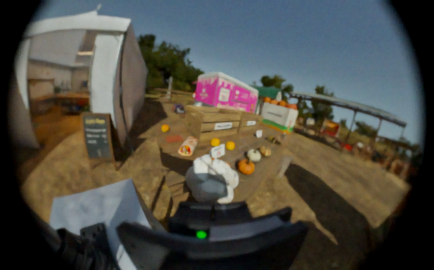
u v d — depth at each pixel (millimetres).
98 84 732
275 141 824
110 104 954
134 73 1934
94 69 611
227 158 508
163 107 5378
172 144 527
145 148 1489
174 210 656
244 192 290
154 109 4470
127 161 1026
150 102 6238
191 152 460
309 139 4405
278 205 797
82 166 452
